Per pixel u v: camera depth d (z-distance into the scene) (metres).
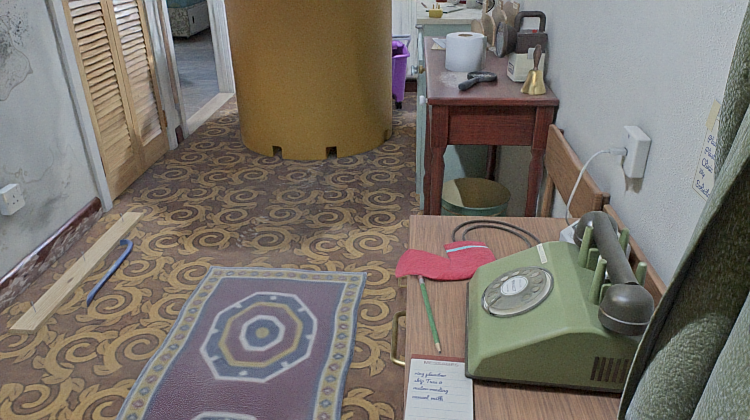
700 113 0.713
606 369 0.625
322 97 3.012
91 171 2.516
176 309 1.947
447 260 0.906
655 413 0.390
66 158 2.329
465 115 1.453
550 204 1.447
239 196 2.760
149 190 2.835
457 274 0.860
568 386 0.643
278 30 2.854
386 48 3.179
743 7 0.620
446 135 1.467
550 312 0.646
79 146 2.420
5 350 1.760
